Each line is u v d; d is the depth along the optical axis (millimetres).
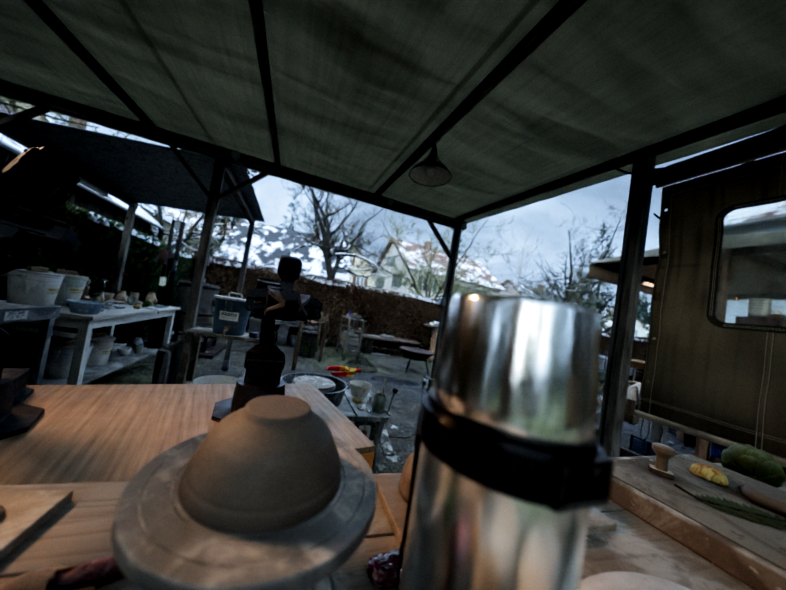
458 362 161
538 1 767
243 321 1910
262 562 161
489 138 1386
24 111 1682
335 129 1563
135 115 1879
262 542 173
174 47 1164
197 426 603
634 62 867
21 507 279
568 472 125
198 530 174
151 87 1498
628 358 1201
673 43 793
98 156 2191
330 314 7230
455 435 147
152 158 2168
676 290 3768
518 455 130
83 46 1283
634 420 1173
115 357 2765
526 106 1135
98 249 3126
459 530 142
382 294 7501
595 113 1087
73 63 1428
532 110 1147
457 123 1340
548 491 126
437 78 1074
